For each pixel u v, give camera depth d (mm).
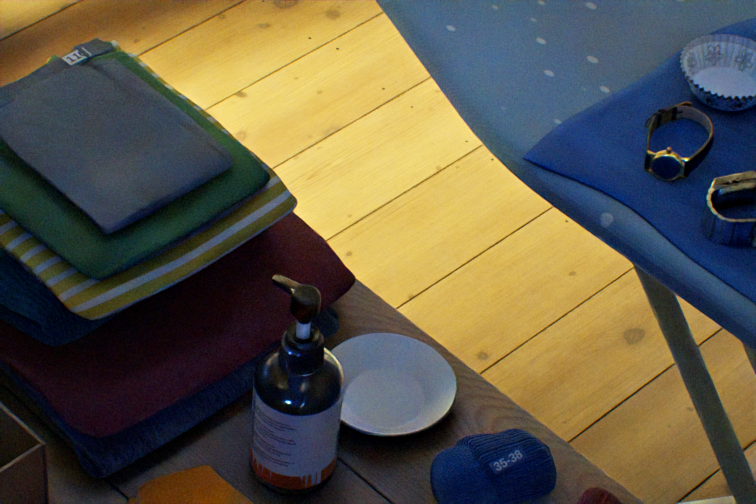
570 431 2573
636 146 1565
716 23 1676
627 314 2717
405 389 1577
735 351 2685
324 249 1611
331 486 1519
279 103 2955
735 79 1626
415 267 2750
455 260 2764
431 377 1578
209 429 1548
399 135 2926
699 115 1579
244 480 1517
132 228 1490
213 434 1545
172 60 3004
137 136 1528
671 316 1749
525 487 1496
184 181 1502
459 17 1659
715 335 2702
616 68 1629
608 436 2572
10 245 1498
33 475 1433
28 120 1534
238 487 1513
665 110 1576
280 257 1603
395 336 1592
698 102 1605
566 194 1534
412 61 3038
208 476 1500
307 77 2998
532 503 1521
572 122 1579
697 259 1486
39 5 3068
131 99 1557
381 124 2939
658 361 2663
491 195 2854
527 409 2593
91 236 1479
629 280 2760
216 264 1599
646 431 2581
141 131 1532
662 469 2541
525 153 1557
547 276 2755
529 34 1650
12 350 1522
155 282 1483
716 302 1470
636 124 1582
